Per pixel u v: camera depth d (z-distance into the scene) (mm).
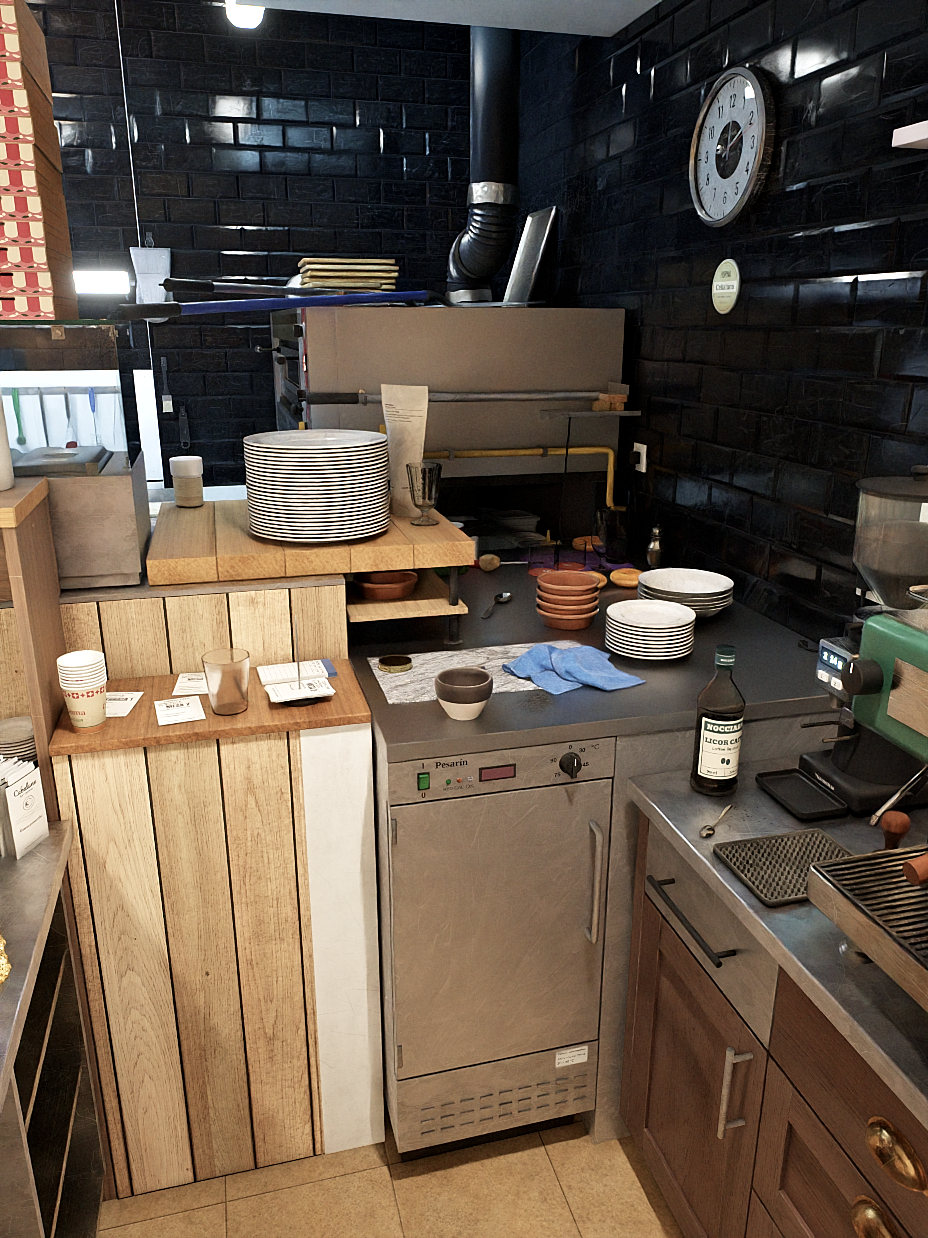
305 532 1906
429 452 2768
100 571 1810
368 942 1839
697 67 2389
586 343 2842
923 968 1022
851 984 1165
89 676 1555
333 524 1909
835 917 1169
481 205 3092
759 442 2250
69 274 1831
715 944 1482
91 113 3819
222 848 1695
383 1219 1827
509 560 2810
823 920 1290
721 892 1389
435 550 1977
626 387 2699
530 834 1709
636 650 1953
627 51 2759
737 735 1599
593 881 1779
